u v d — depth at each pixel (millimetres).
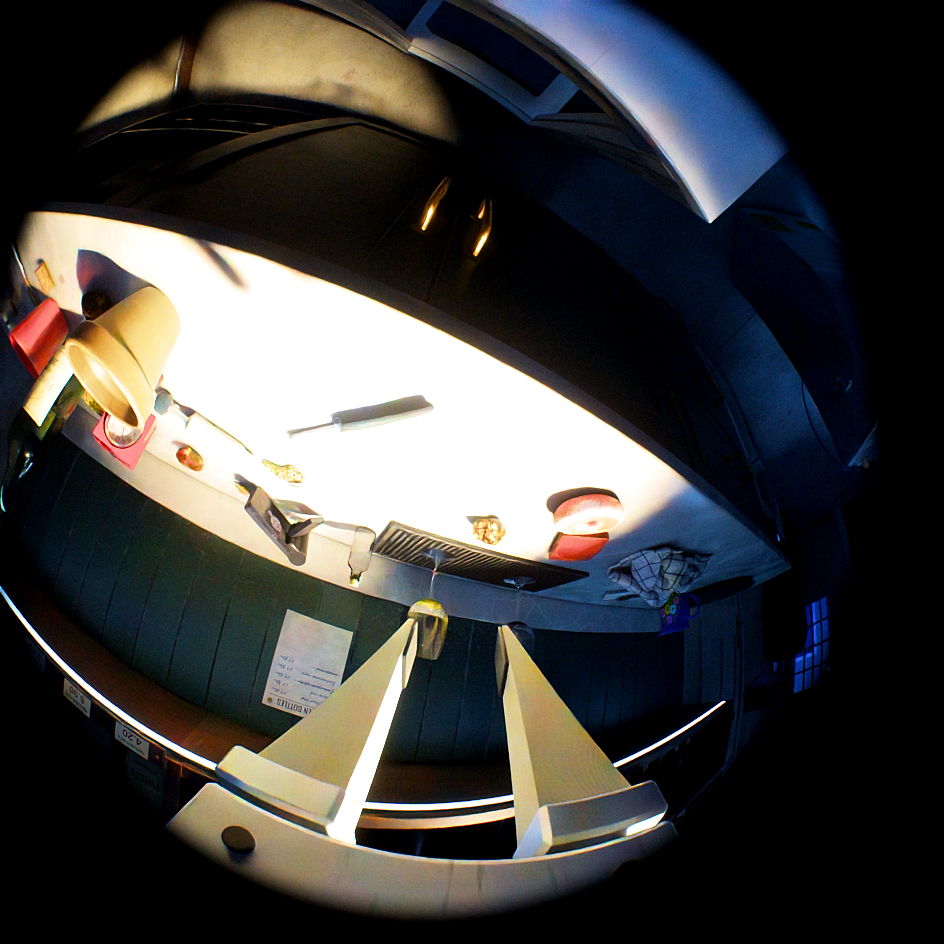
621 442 263
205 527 555
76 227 132
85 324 134
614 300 509
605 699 697
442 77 554
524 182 780
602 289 530
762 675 1113
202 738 265
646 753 398
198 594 489
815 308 327
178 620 440
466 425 286
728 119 52
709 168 80
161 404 317
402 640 121
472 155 744
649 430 302
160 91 369
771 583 1444
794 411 1022
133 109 323
